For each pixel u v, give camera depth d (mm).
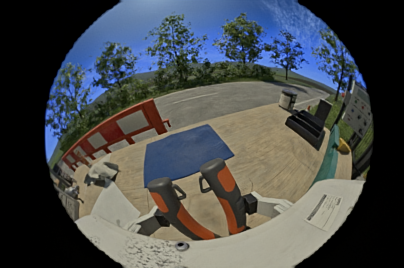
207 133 320
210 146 275
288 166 178
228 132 318
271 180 163
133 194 154
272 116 376
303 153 192
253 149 246
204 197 160
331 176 59
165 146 293
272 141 257
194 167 223
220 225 107
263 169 191
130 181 185
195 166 225
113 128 410
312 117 299
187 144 290
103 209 79
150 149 288
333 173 59
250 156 229
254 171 192
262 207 50
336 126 155
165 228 98
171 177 202
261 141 265
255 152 236
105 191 133
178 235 89
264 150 236
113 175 179
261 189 153
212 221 116
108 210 86
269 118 364
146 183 185
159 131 583
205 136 311
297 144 225
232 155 240
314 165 146
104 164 187
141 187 174
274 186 150
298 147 214
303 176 140
